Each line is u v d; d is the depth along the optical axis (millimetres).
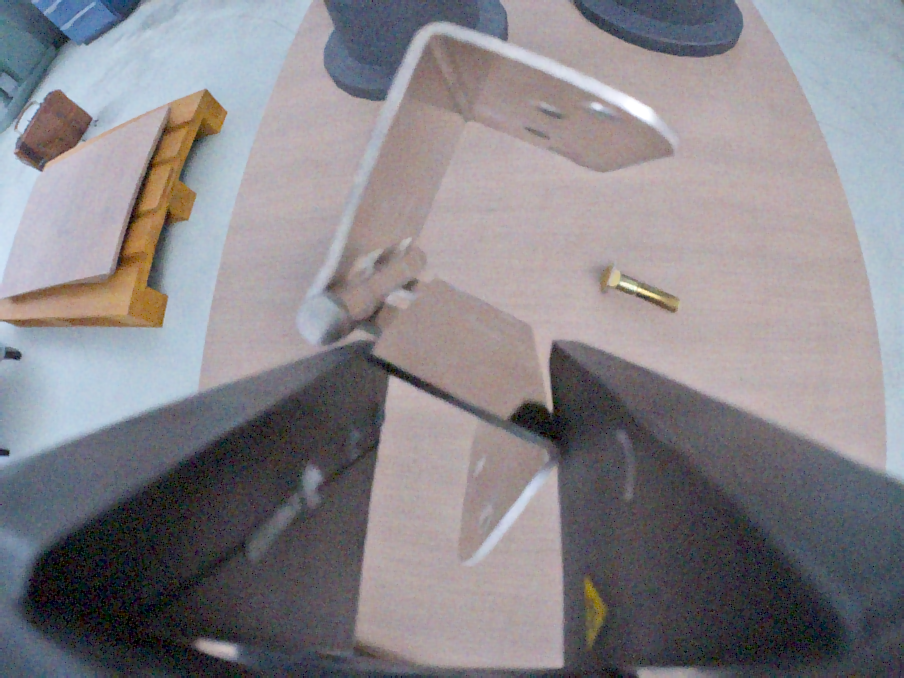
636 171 292
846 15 918
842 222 250
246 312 326
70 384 1144
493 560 253
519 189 305
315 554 57
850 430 220
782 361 243
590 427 65
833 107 859
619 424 50
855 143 823
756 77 292
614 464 51
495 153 316
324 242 326
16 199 1638
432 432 278
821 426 226
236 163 1174
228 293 334
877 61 853
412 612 253
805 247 254
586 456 66
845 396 226
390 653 248
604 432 57
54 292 1071
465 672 51
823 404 229
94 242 985
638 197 287
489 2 338
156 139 1043
